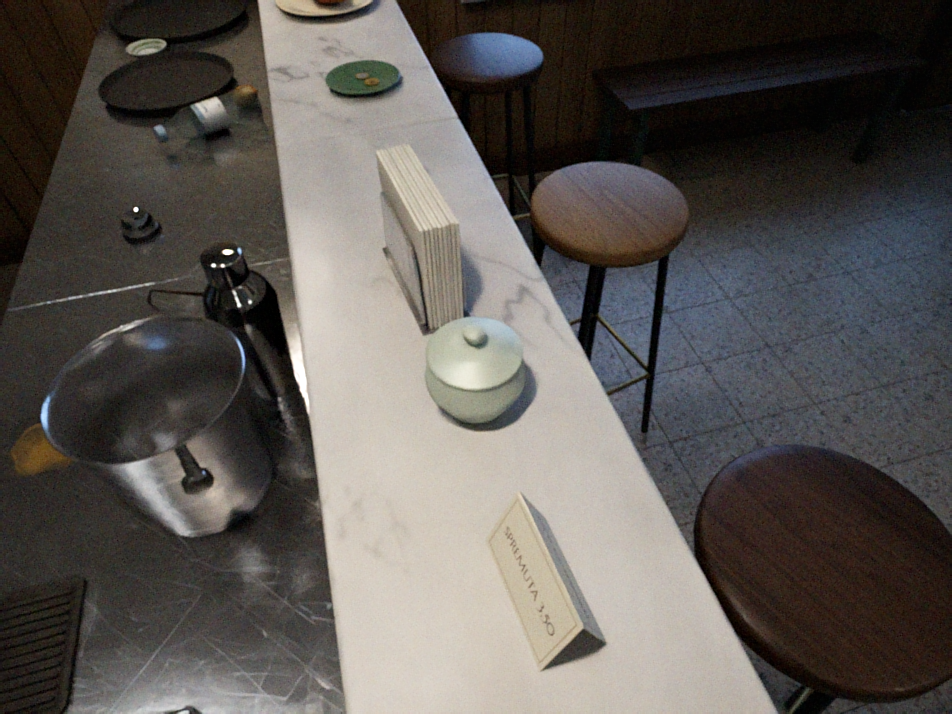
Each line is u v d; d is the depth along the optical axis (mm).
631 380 1632
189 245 1043
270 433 785
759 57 2537
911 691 690
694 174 2776
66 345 892
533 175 2024
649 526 479
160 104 1375
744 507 832
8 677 593
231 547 684
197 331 664
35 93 2037
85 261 1019
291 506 716
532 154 1972
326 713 574
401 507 493
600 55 2488
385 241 694
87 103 1392
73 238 1061
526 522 424
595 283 1302
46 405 582
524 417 550
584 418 548
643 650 419
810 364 2023
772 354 2054
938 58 2919
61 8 1893
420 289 590
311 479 739
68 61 1998
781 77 2414
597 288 1709
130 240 1048
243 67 1505
